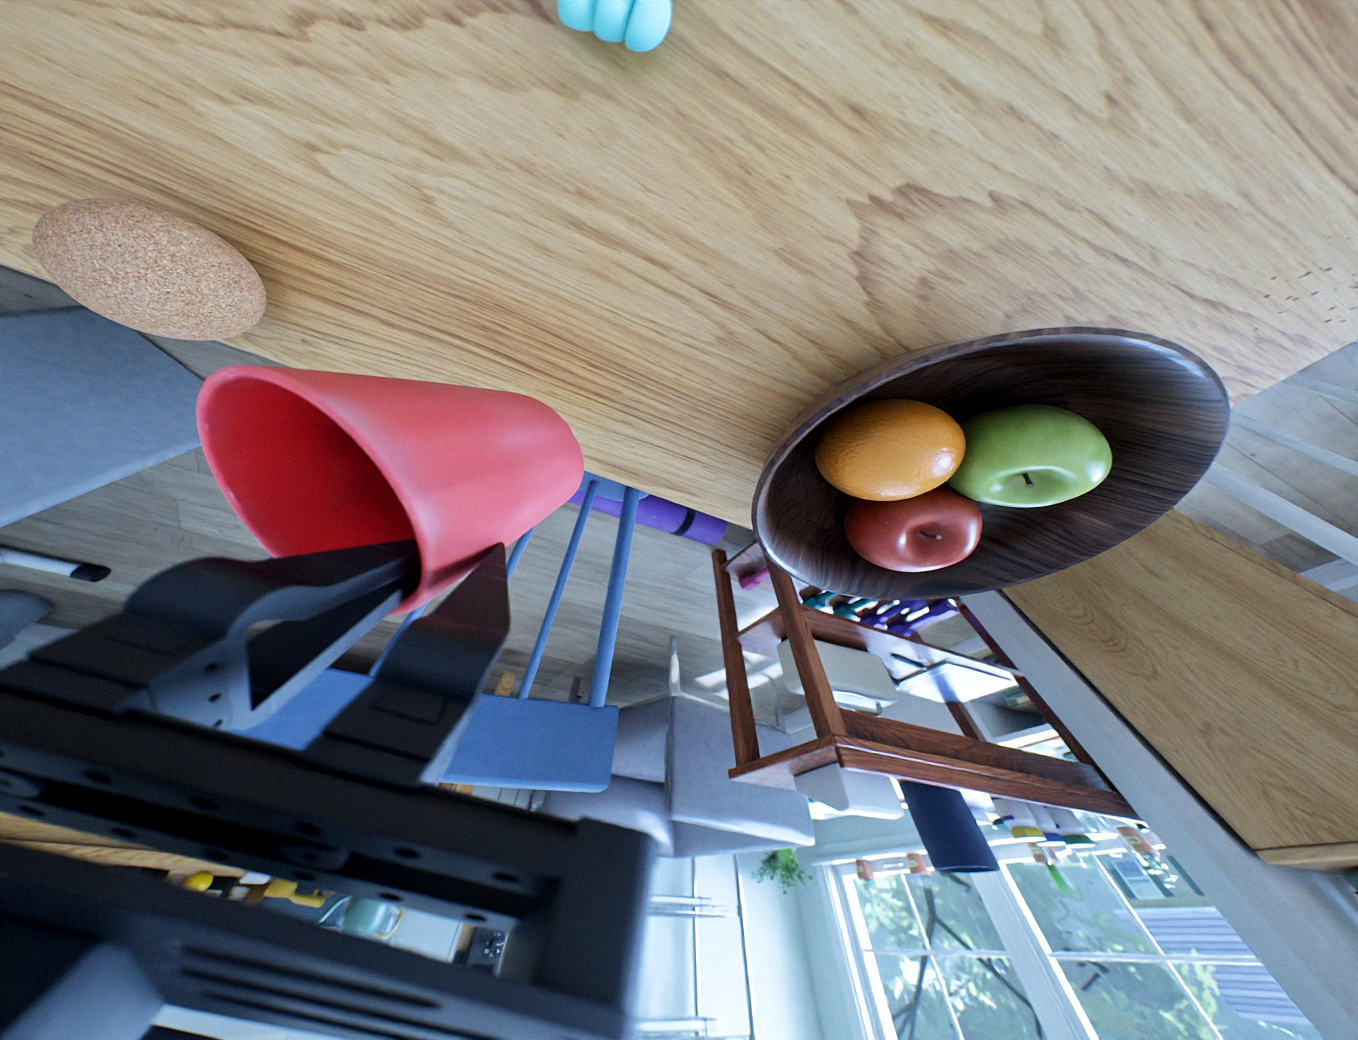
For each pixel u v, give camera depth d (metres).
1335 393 0.423
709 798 1.330
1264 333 0.225
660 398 0.259
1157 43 0.154
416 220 0.197
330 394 0.111
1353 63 0.157
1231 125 0.169
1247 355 0.233
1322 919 0.664
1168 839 0.786
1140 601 0.993
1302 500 1.203
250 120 0.174
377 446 0.109
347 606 0.123
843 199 0.188
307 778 0.065
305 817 0.061
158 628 0.078
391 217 0.197
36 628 1.823
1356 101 0.164
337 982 0.051
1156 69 0.159
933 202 0.188
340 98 0.169
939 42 0.155
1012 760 0.850
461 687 0.082
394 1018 0.058
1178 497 0.214
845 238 0.199
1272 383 0.244
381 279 0.215
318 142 0.179
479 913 0.073
